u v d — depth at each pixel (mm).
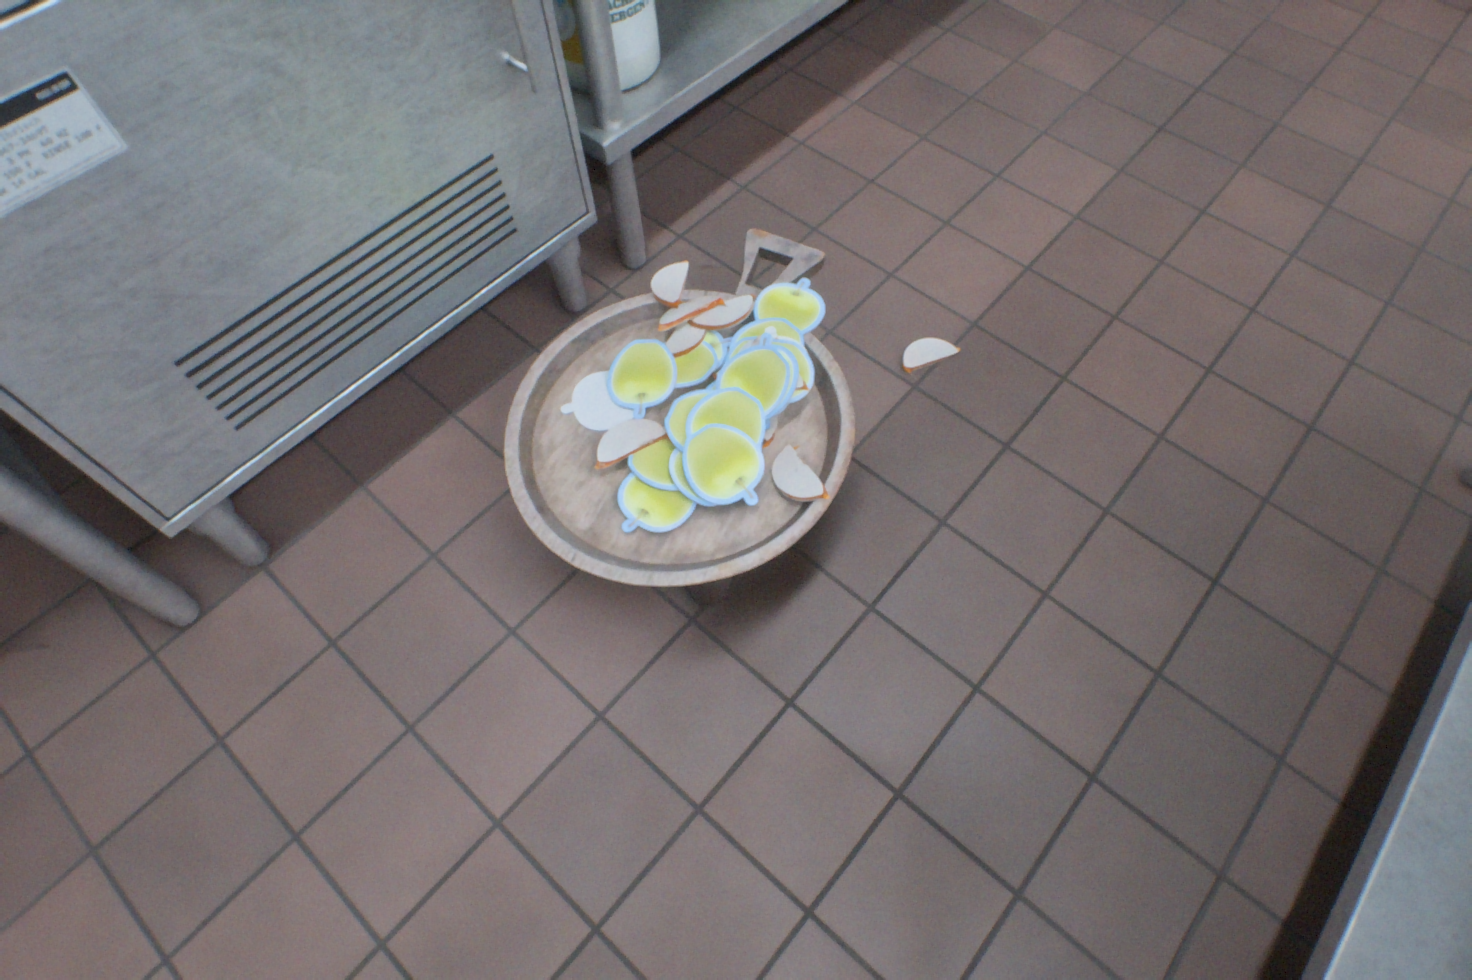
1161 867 889
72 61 602
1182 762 945
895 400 1205
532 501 939
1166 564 1072
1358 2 1739
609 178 1184
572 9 1051
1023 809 920
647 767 944
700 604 1046
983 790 930
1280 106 1557
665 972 840
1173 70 1614
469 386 1221
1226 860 892
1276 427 1181
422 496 1126
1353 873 694
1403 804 698
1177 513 1110
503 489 1131
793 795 929
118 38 616
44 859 893
